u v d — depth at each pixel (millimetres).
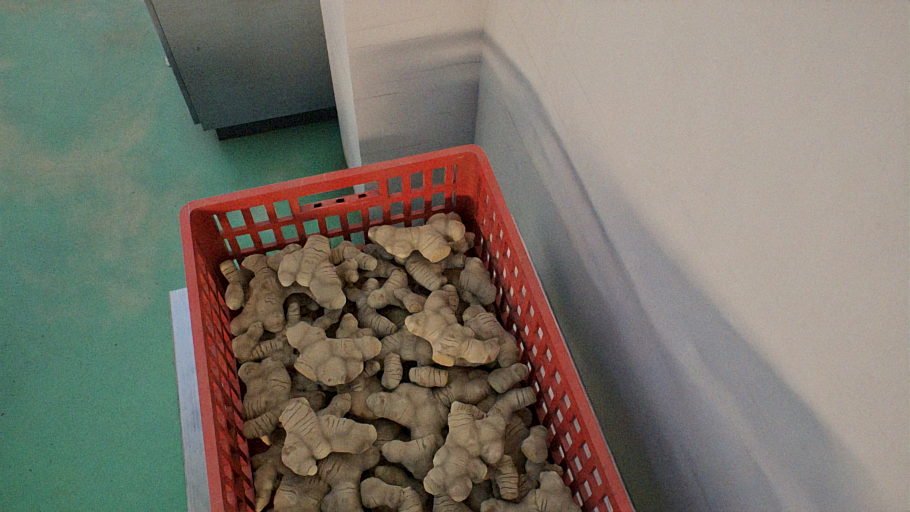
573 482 837
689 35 633
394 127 1393
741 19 558
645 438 948
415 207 1646
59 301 1701
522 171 1213
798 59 507
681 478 865
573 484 839
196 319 782
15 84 2080
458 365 907
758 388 654
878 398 506
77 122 2008
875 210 469
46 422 1542
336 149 1981
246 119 1932
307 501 788
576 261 1053
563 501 790
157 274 1749
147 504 1457
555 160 1042
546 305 804
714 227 665
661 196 752
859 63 454
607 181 878
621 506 687
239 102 1874
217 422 739
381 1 1132
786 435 628
